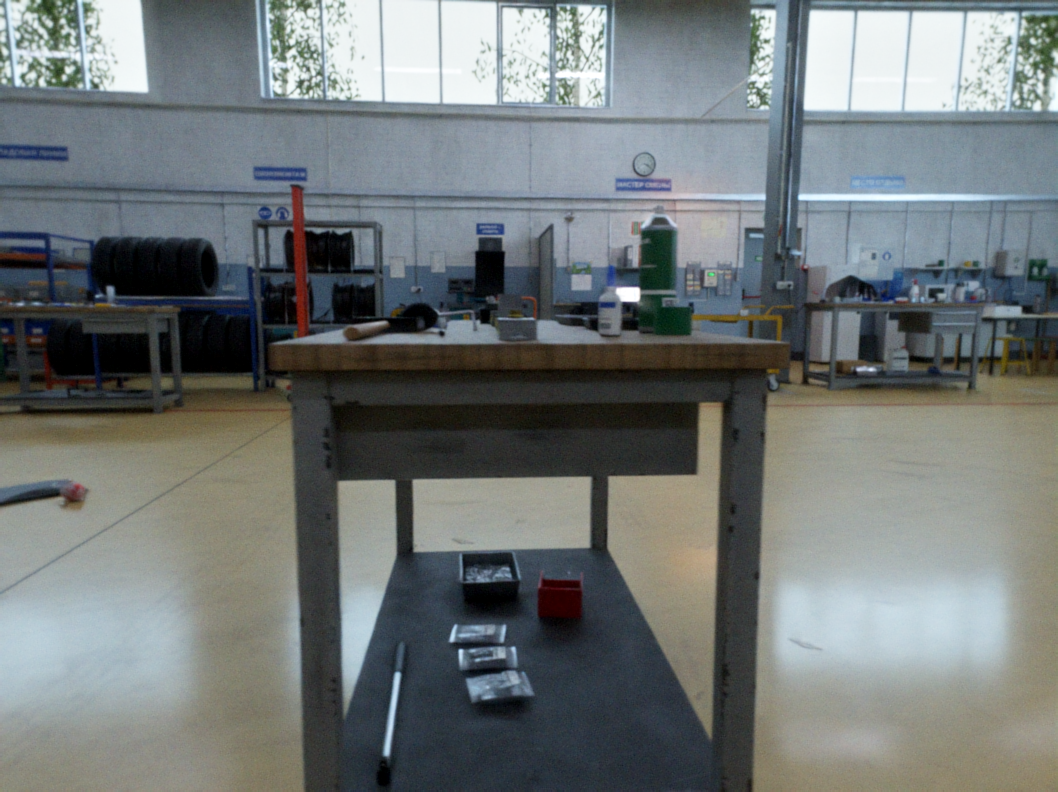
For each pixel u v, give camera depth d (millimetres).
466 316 10322
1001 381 8599
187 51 10311
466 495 3462
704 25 10798
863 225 11362
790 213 8106
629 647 1644
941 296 8244
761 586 2368
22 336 6224
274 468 4024
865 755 1500
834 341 7655
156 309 5879
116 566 2548
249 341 7878
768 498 3431
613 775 1205
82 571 2505
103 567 2540
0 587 2375
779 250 8079
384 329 1282
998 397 7150
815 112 11084
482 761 1240
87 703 1692
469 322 2027
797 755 1495
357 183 10702
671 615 2144
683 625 2079
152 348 5911
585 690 1463
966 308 7722
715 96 10940
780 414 6022
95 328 5859
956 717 1643
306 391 987
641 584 2377
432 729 1331
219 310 10179
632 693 1453
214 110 10432
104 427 5332
